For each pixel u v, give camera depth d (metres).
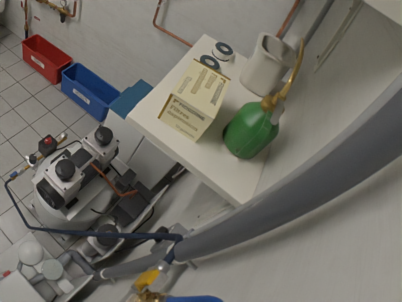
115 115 1.315
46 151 1.185
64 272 1.097
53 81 2.119
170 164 1.123
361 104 0.155
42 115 1.918
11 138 1.774
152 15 1.328
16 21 2.545
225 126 0.396
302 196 0.128
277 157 0.306
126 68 1.668
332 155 0.111
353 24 0.240
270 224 0.156
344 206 0.111
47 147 1.185
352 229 0.090
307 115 0.281
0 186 1.511
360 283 0.058
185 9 1.152
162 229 0.465
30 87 2.129
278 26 0.810
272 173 0.289
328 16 0.372
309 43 0.439
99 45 1.781
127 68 1.661
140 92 1.392
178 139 0.393
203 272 0.261
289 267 0.127
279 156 0.301
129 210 0.934
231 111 0.428
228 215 0.297
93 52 1.864
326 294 0.074
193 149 0.377
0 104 2.000
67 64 2.079
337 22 0.310
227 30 1.015
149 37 1.411
